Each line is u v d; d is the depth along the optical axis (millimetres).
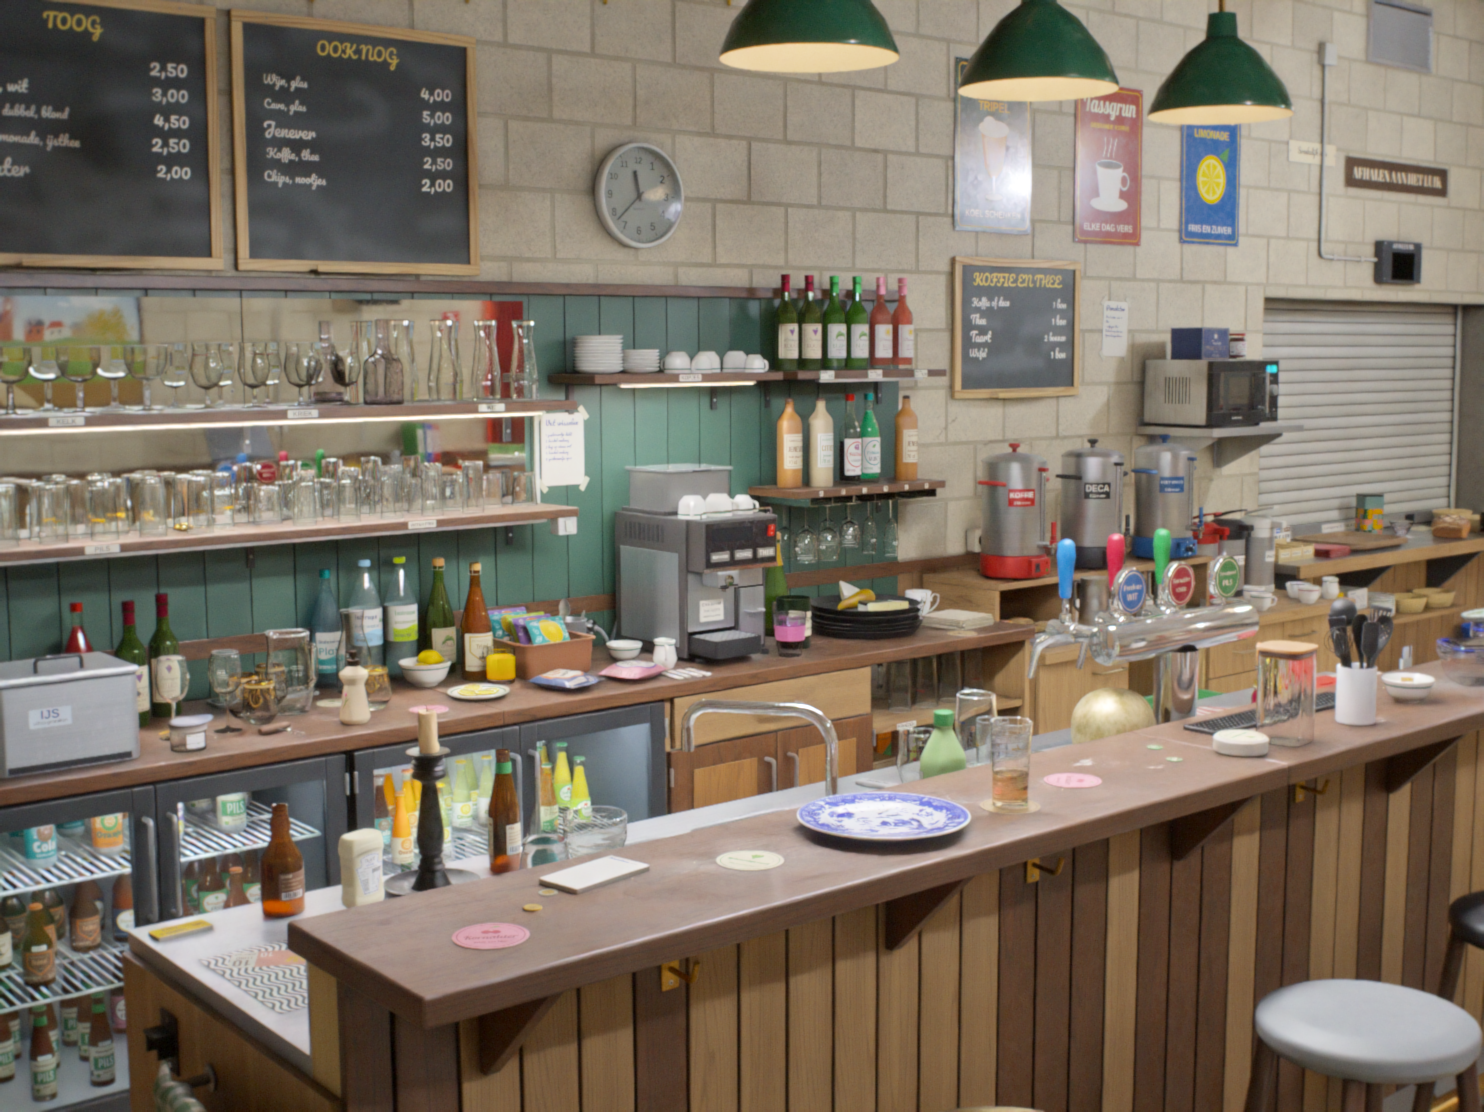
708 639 4992
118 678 3840
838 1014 2712
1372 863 3698
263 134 4528
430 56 4815
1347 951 3664
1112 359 6812
